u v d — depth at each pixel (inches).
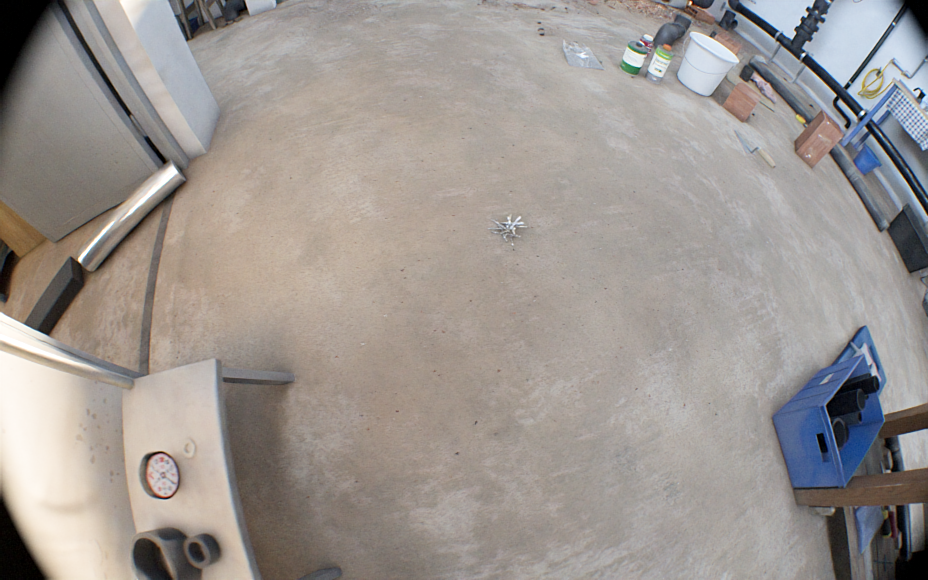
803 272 35.64
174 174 31.57
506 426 25.58
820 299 33.92
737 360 29.13
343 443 23.95
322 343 27.29
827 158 55.01
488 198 35.18
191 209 32.56
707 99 53.28
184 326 26.43
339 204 33.68
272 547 19.33
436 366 27.29
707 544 21.06
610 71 51.82
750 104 47.65
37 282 25.35
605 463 24.57
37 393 8.46
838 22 50.69
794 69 80.04
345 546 20.34
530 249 32.77
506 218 34.19
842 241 40.73
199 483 13.47
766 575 18.73
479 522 22.16
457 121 40.67
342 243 31.64
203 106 35.60
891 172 55.66
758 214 39.31
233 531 12.67
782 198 42.31
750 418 26.43
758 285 33.60
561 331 29.35
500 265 31.76
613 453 24.95
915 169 45.34
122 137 24.87
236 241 30.98
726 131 48.45
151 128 27.88
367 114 40.62
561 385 27.28
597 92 47.40
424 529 21.62
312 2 64.97
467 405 26.11
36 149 16.43
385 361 27.13
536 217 34.55
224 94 43.77
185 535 11.80
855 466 17.08
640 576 20.11
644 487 23.68
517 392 26.82
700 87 51.77
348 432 24.37
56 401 9.91
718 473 24.07
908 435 24.20
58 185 22.51
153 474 11.33
